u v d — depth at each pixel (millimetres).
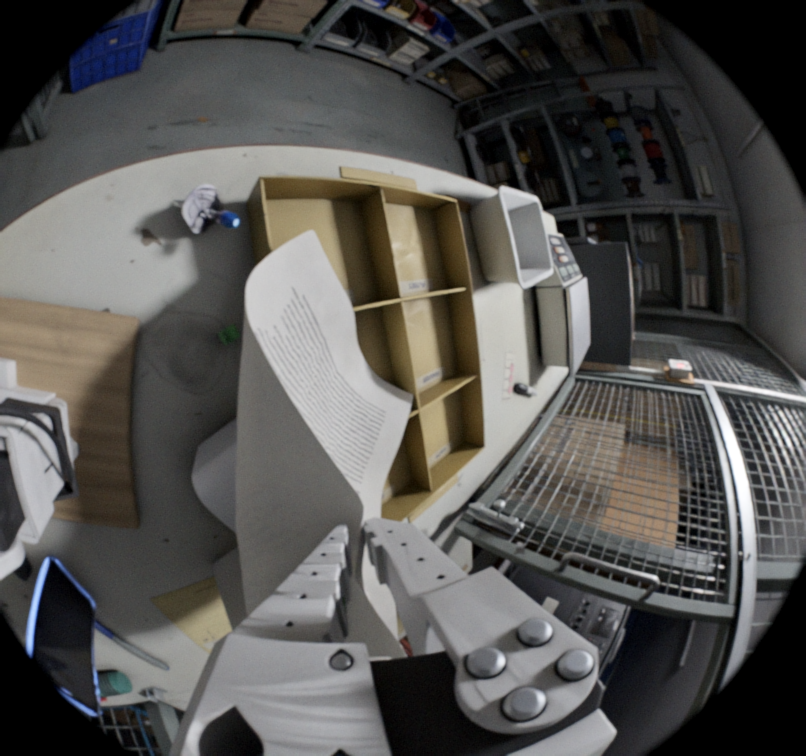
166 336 162
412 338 327
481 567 976
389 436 266
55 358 89
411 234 308
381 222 245
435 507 410
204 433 189
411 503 317
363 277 271
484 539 365
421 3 521
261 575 102
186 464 179
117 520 123
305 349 202
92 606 81
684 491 858
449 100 1619
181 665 137
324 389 228
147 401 155
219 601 190
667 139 688
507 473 495
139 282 140
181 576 167
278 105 829
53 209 63
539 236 463
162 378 163
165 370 164
